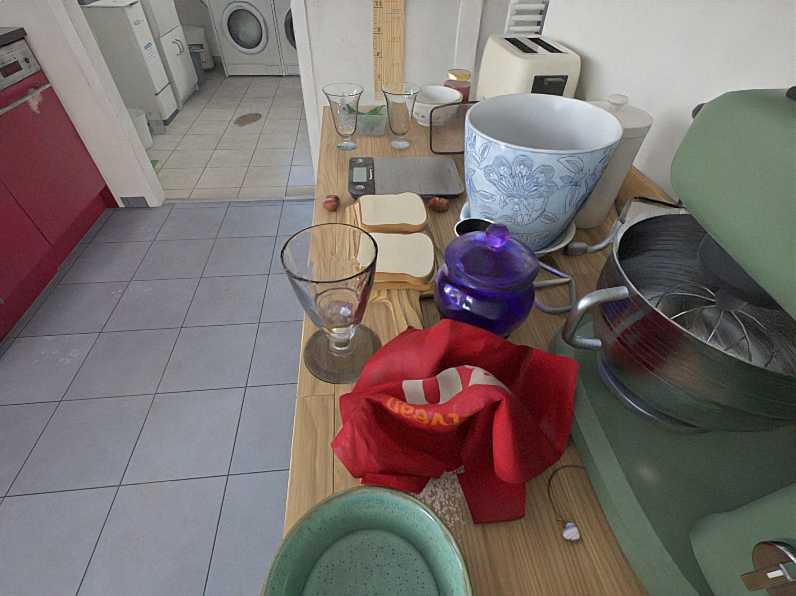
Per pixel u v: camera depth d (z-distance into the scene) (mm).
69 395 1443
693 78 605
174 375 1515
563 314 537
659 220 393
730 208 267
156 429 1356
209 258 2031
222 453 1300
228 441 1330
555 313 523
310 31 1832
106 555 1090
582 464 389
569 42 937
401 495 294
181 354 1587
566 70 802
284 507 1186
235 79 4220
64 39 1762
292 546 274
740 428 313
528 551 334
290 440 1338
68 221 1934
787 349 374
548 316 534
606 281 351
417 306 522
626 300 318
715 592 284
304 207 2407
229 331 1680
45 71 1840
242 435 1347
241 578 1058
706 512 325
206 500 1196
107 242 2111
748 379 265
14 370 1516
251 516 1167
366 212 638
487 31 1906
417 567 315
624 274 316
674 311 444
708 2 574
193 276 1929
